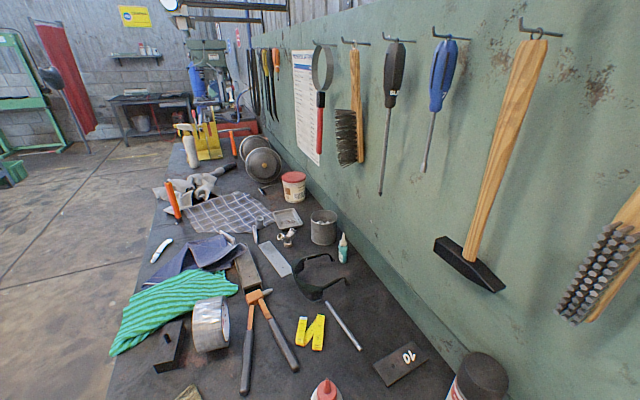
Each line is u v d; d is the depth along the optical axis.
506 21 0.337
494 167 0.336
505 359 0.434
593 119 0.278
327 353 0.621
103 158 4.248
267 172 1.379
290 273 0.845
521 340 0.402
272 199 1.271
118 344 0.619
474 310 0.475
